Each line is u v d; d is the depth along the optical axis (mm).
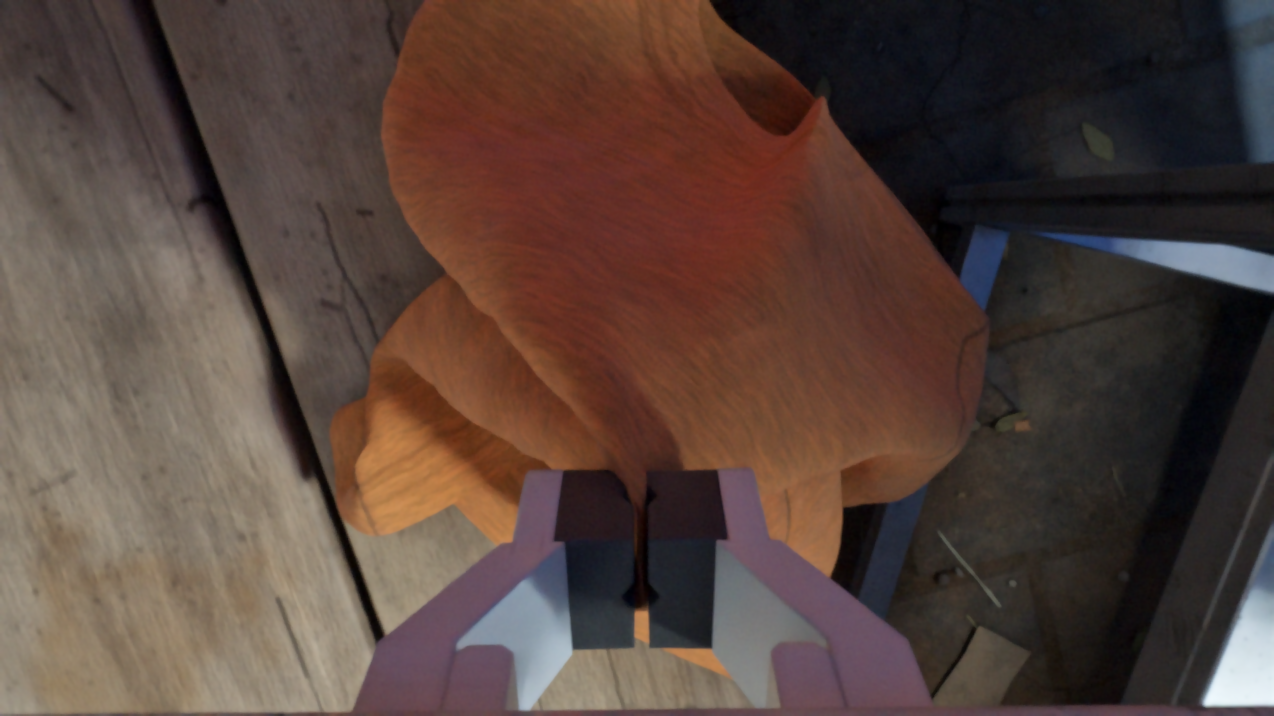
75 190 258
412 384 252
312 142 251
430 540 272
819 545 241
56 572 281
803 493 221
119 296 263
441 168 189
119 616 283
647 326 134
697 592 99
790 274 171
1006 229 824
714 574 98
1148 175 541
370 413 246
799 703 73
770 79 302
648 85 233
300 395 265
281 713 65
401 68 218
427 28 219
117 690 288
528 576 90
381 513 249
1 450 274
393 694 75
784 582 88
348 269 257
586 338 122
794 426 154
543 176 182
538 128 219
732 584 94
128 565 279
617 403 112
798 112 300
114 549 279
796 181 196
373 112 249
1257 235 429
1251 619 379
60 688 289
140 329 265
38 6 249
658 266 156
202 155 263
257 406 267
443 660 78
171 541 277
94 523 277
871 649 79
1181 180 504
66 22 249
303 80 248
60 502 277
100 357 267
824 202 205
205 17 246
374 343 261
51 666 288
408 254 256
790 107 302
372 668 77
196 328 264
